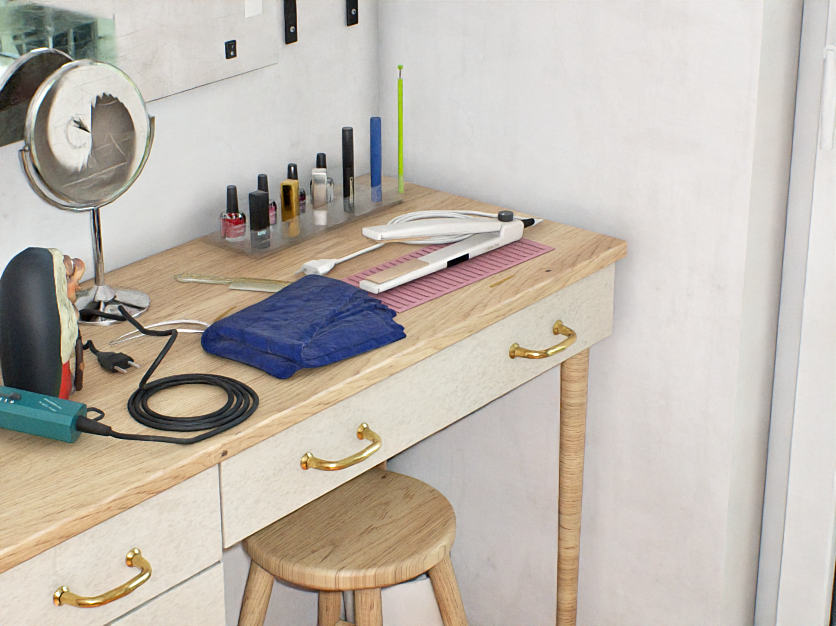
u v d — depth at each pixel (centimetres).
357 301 223.2
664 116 243.0
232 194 246.8
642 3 239.8
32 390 201.0
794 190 245.5
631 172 249.3
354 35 267.0
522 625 289.6
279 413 201.8
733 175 239.0
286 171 262.9
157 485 189.1
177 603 198.0
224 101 249.6
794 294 250.5
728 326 246.8
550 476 276.0
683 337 252.2
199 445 194.7
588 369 258.0
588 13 245.8
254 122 255.2
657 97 242.8
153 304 229.9
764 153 238.5
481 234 246.2
